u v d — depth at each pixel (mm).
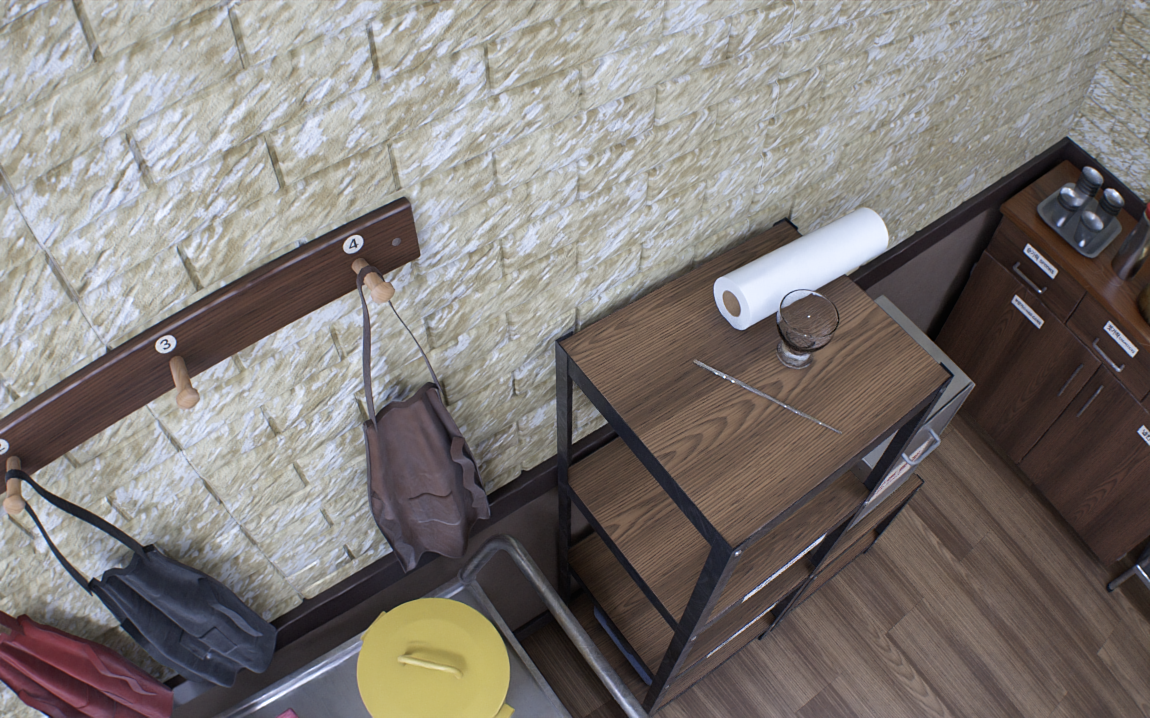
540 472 1394
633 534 1340
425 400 970
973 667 2045
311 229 727
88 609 887
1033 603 2151
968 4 1148
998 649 2072
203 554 976
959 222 1867
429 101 702
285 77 587
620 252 1084
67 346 619
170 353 691
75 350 628
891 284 1917
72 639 840
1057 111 1866
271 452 924
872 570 2235
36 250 534
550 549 1752
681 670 1570
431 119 722
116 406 686
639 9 768
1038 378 2119
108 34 455
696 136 991
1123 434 1890
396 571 1319
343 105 648
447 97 712
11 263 522
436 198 802
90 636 928
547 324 1110
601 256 1061
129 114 515
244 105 581
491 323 1025
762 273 1069
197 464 850
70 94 467
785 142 1132
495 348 1066
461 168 797
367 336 810
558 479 1424
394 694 987
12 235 507
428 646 1028
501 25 684
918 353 1093
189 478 856
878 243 1144
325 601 1245
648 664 1578
